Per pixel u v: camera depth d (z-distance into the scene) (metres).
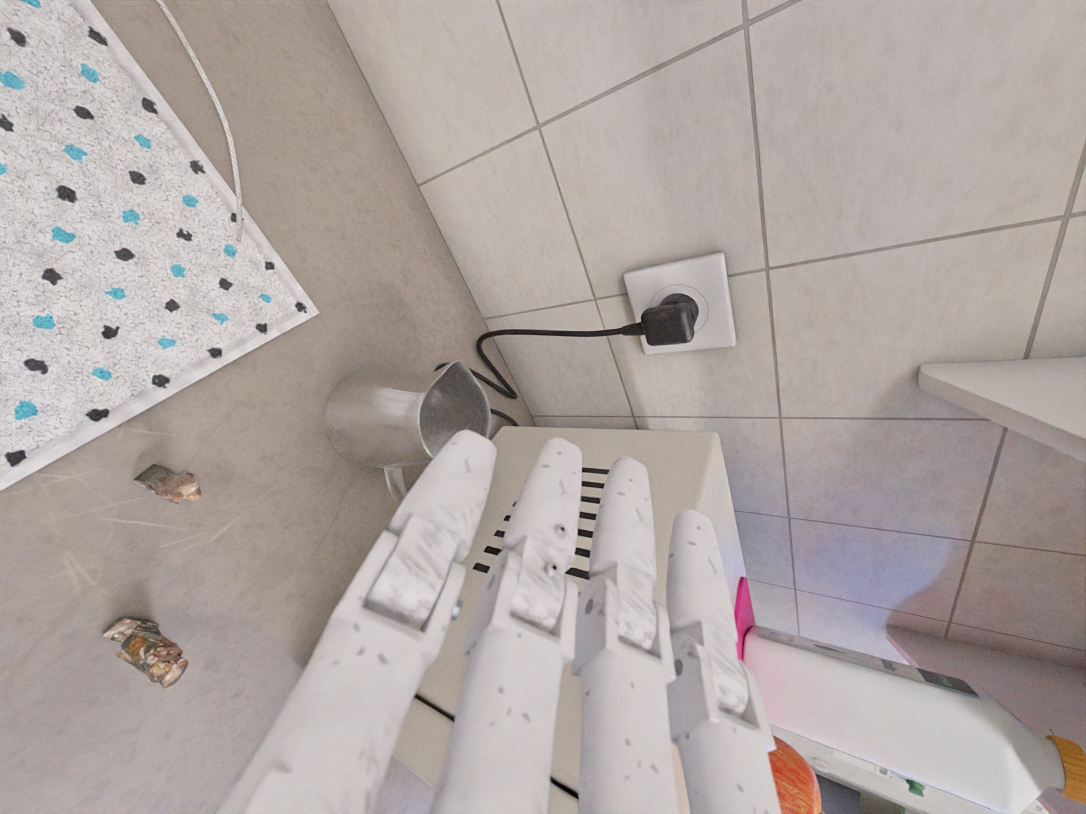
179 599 0.251
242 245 0.278
